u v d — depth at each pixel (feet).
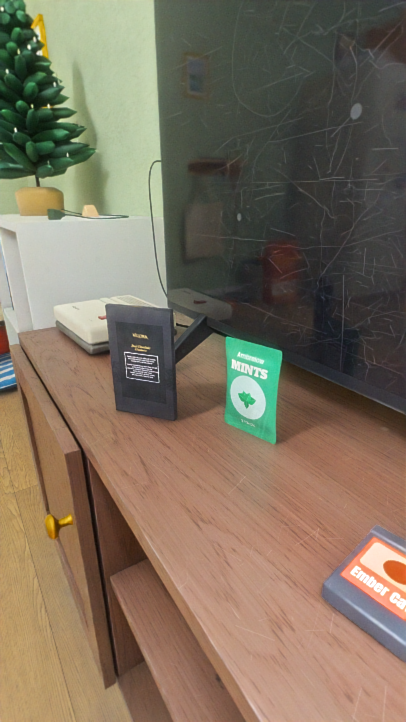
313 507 1.086
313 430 1.448
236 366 1.366
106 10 3.519
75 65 4.426
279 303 1.478
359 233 1.132
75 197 5.455
